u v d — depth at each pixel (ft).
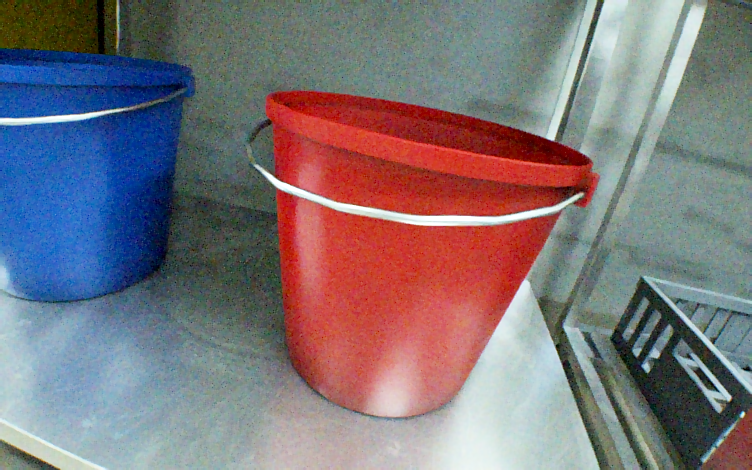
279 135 0.911
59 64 1.553
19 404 0.898
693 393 1.427
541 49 1.980
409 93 2.200
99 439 0.873
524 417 1.195
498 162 0.684
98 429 0.896
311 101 1.323
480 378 1.337
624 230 2.248
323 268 0.915
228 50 2.297
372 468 0.956
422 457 1.009
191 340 1.261
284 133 0.875
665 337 2.072
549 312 2.523
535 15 1.924
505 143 1.390
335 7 2.096
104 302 1.341
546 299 2.515
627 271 2.338
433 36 2.061
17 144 0.977
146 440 0.903
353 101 1.460
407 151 0.682
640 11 1.812
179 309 1.394
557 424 1.185
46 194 1.080
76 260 1.236
